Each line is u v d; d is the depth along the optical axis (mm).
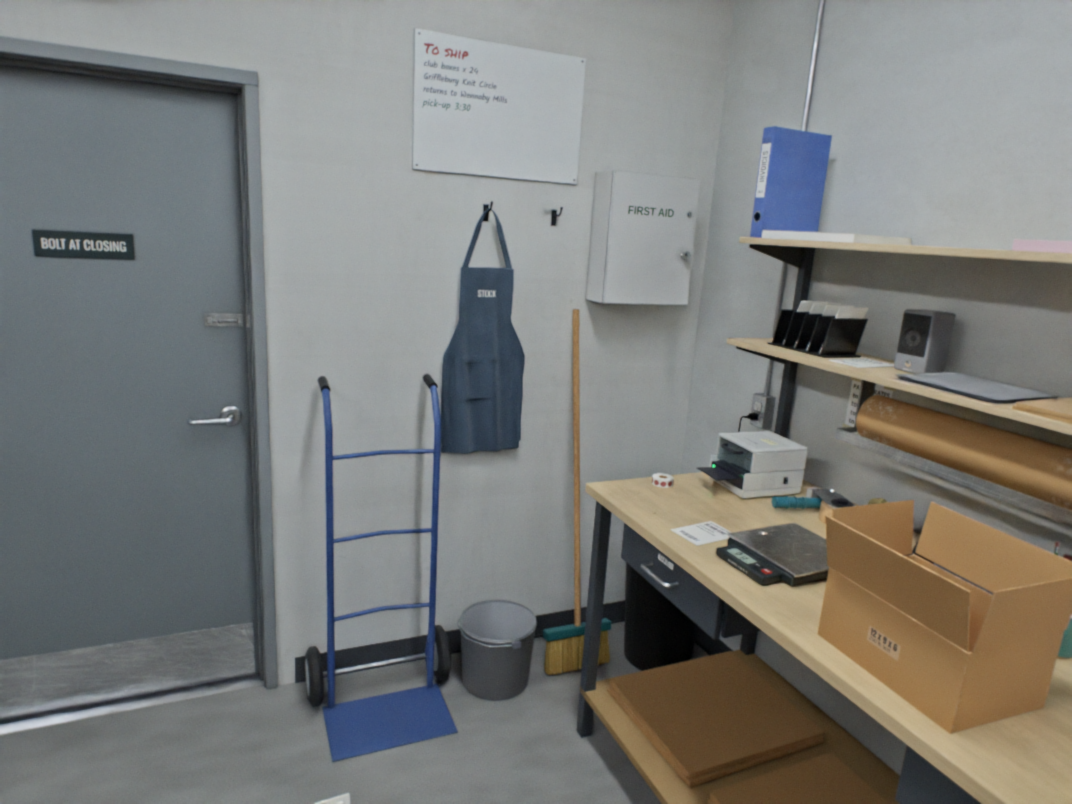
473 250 2404
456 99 2294
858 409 1927
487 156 2379
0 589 2191
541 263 2561
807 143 2118
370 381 2418
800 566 1639
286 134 2133
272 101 2097
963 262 1837
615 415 2848
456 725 2407
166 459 2289
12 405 2086
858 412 1883
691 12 2555
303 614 2527
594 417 2811
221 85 2058
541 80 2389
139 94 2025
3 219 1971
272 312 2239
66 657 2314
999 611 1101
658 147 2634
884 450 1774
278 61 2078
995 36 1739
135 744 2232
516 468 2726
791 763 2076
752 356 2599
